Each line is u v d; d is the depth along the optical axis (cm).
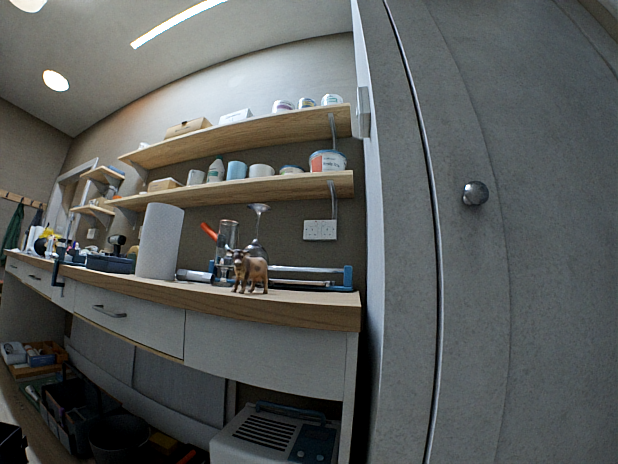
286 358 31.8
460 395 20.8
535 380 18.8
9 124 129.2
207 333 36.0
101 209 125.3
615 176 19.7
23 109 140.8
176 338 37.3
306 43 128.0
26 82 111.3
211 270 77.8
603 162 20.8
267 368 32.1
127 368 95.1
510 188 25.2
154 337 38.7
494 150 26.8
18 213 147.6
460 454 18.6
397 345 25.3
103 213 132.4
